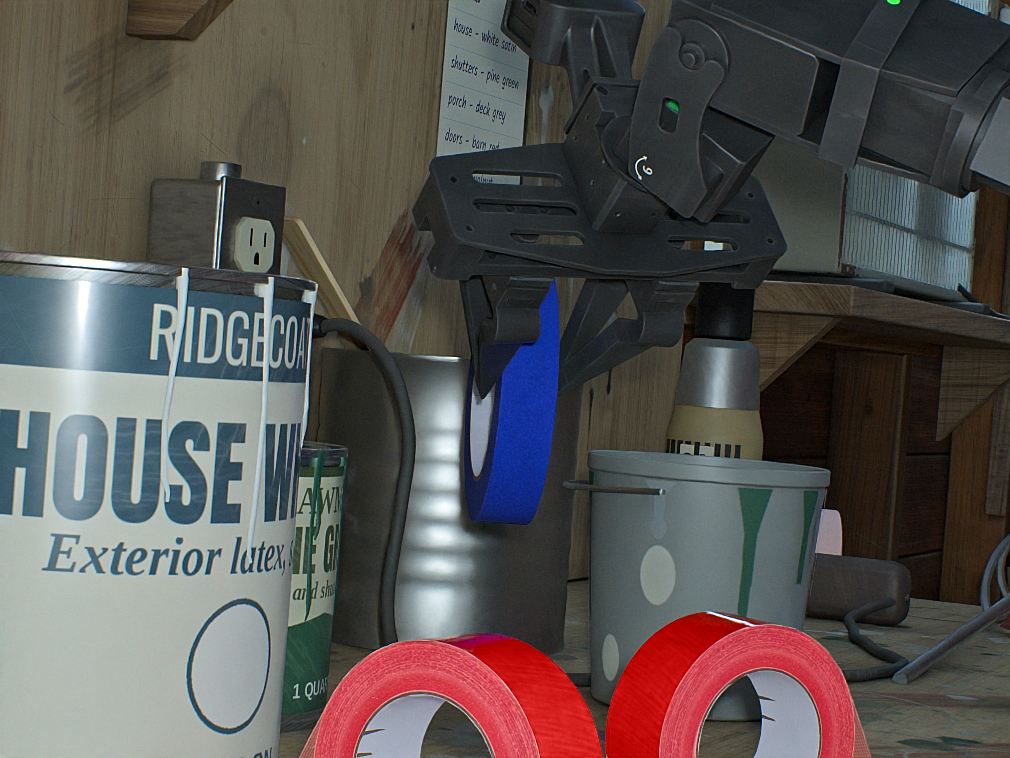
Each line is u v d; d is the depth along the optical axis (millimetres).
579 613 1505
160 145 1168
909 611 1689
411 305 1438
